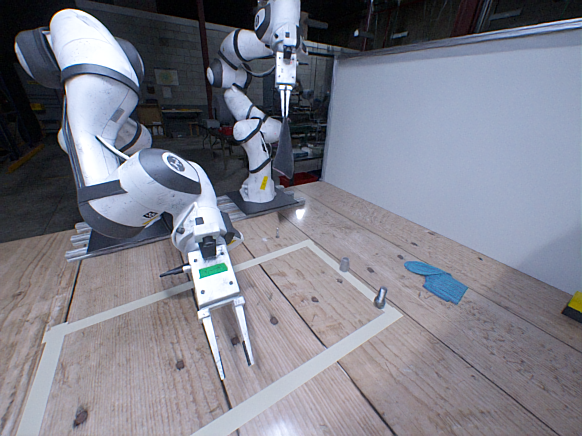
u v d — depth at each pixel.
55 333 0.548
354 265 0.804
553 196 0.700
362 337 0.564
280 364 0.502
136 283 0.697
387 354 0.529
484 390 0.469
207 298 0.334
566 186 0.674
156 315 0.601
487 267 0.818
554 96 0.656
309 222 1.066
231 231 0.425
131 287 0.683
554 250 0.723
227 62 0.993
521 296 0.701
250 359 0.314
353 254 0.860
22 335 0.541
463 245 0.938
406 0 11.758
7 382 0.455
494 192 0.818
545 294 0.711
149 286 0.688
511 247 0.811
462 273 0.785
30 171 4.306
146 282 0.702
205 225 0.330
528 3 8.489
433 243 0.944
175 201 0.382
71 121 0.392
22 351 0.508
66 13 0.396
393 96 1.050
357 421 0.418
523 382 0.485
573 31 0.605
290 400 0.443
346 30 15.040
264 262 0.803
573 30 0.605
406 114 1.018
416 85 0.958
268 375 0.481
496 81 0.751
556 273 0.731
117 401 0.433
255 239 0.928
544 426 0.420
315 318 0.608
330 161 1.496
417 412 0.433
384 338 0.564
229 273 0.364
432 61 0.890
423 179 1.018
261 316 0.608
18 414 0.411
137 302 0.635
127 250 0.838
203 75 7.842
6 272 0.721
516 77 0.711
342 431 0.405
